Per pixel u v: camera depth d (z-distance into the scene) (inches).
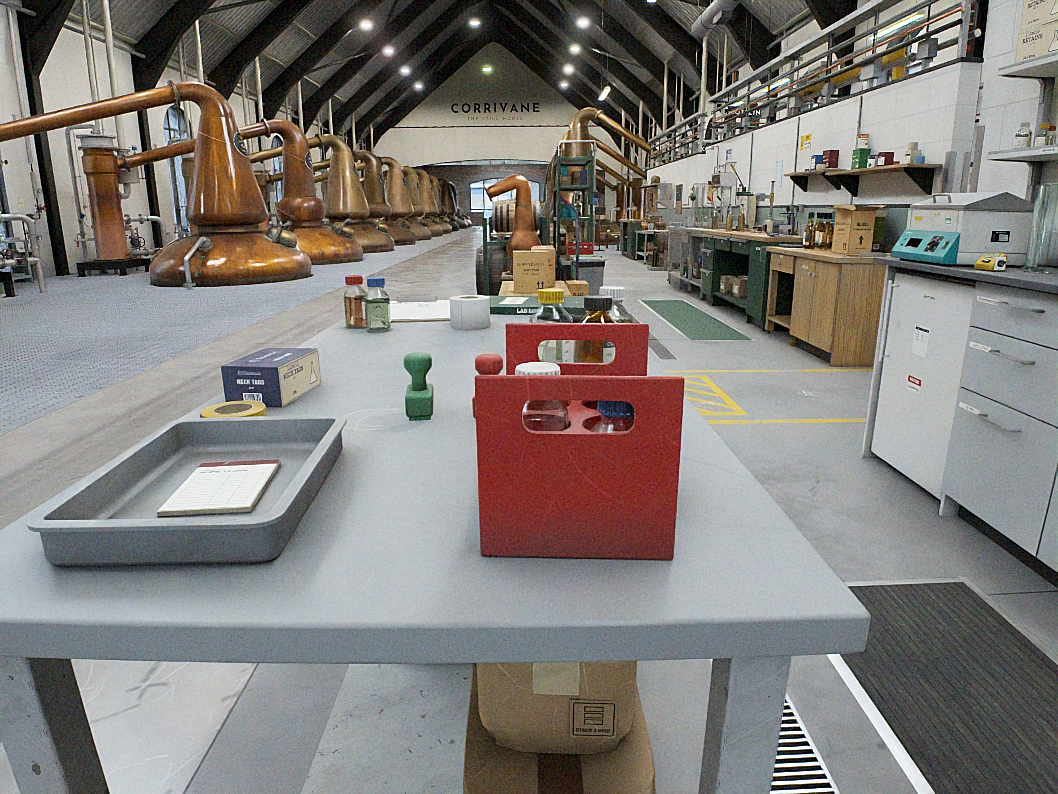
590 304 31.25
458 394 32.64
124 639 14.45
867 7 206.02
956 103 164.20
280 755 52.49
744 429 132.17
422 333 49.03
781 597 15.28
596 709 25.85
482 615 14.74
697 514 19.59
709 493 21.04
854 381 168.72
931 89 174.54
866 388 161.99
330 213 723.30
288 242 442.67
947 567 79.70
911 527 90.23
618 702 25.67
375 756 41.99
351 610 14.92
